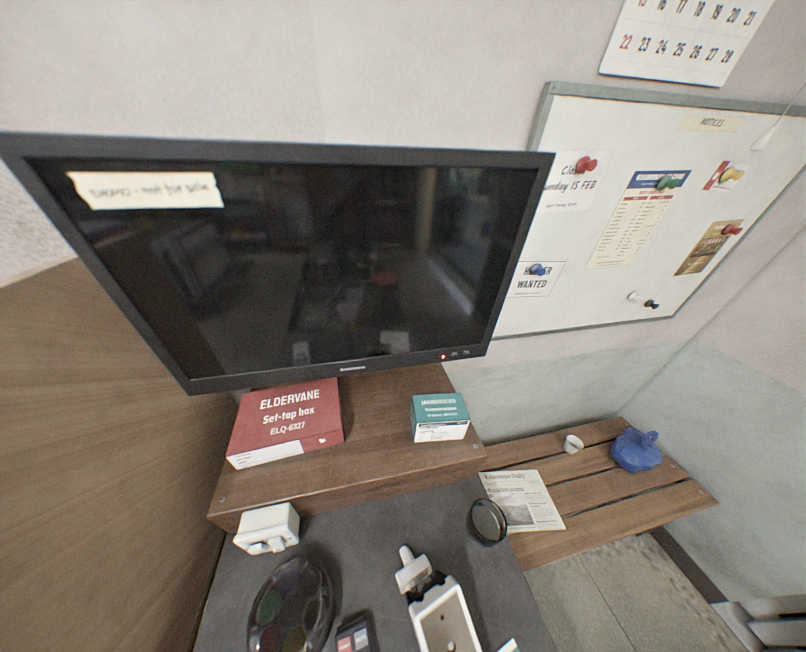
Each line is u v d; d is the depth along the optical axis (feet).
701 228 1.941
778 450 2.524
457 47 1.068
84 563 0.868
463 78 1.134
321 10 0.931
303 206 0.715
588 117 1.299
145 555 1.102
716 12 1.168
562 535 2.615
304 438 1.347
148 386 1.209
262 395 1.572
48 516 0.785
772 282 2.457
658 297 2.363
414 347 1.167
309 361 1.083
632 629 2.993
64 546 0.817
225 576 1.234
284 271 0.818
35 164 0.554
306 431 1.376
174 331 0.866
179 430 1.384
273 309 0.894
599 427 3.690
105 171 0.585
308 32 0.957
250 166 0.635
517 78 1.175
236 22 0.907
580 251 1.828
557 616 3.063
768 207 1.945
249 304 0.863
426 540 1.369
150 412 1.205
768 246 2.314
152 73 0.938
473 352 1.271
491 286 1.041
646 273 2.123
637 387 3.646
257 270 0.798
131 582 1.027
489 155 0.729
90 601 0.875
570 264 1.884
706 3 1.141
